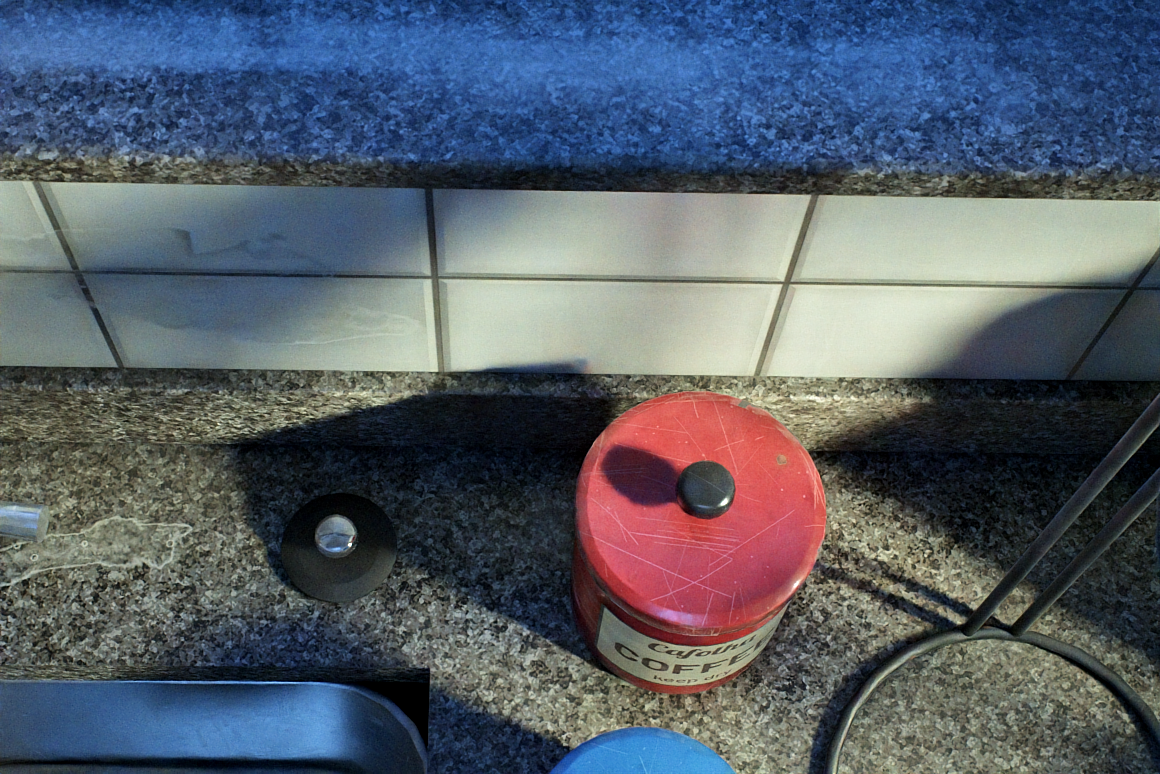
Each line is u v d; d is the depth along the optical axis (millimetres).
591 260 773
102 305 811
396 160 674
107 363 869
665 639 809
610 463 801
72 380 870
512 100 686
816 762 886
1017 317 827
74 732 989
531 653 901
